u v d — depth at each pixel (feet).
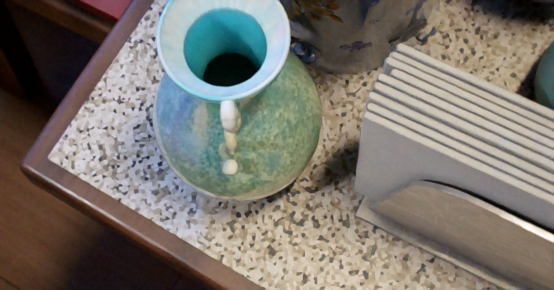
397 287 1.985
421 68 1.653
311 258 1.999
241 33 1.708
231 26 1.698
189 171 1.856
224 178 1.839
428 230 1.948
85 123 2.063
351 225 2.013
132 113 2.067
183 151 1.835
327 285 1.987
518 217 1.722
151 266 4.456
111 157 2.047
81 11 3.180
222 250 2.003
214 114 1.763
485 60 2.086
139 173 2.039
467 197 1.695
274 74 1.581
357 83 2.077
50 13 3.245
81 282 4.443
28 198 4.528
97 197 2.033
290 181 1.905
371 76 2.081
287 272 1.993
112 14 3.092
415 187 1.757
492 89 1.642
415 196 1.802
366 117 1.633
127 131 2.059
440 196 1.738
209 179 1.849
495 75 2.079
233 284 1.992
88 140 2.055
